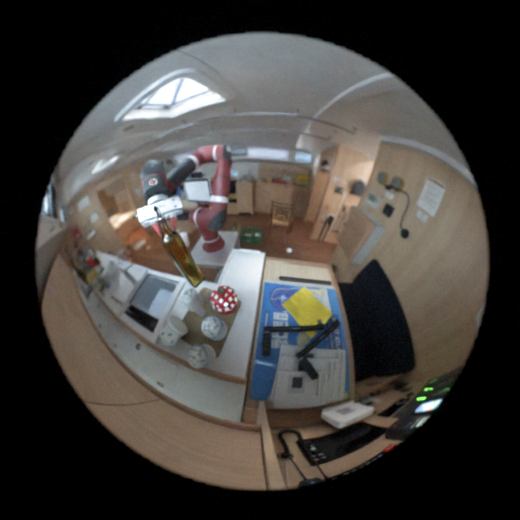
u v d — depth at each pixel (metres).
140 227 2.824
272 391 0.287
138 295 0.522
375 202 0.691
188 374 0.295
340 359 0.348
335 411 0.180
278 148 2.114
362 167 1.252
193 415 0.110
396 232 0.527
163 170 0.244
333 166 1.397
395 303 0.454
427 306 0.233
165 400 0.115
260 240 2.220
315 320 0.497
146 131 0.401
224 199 0.573
